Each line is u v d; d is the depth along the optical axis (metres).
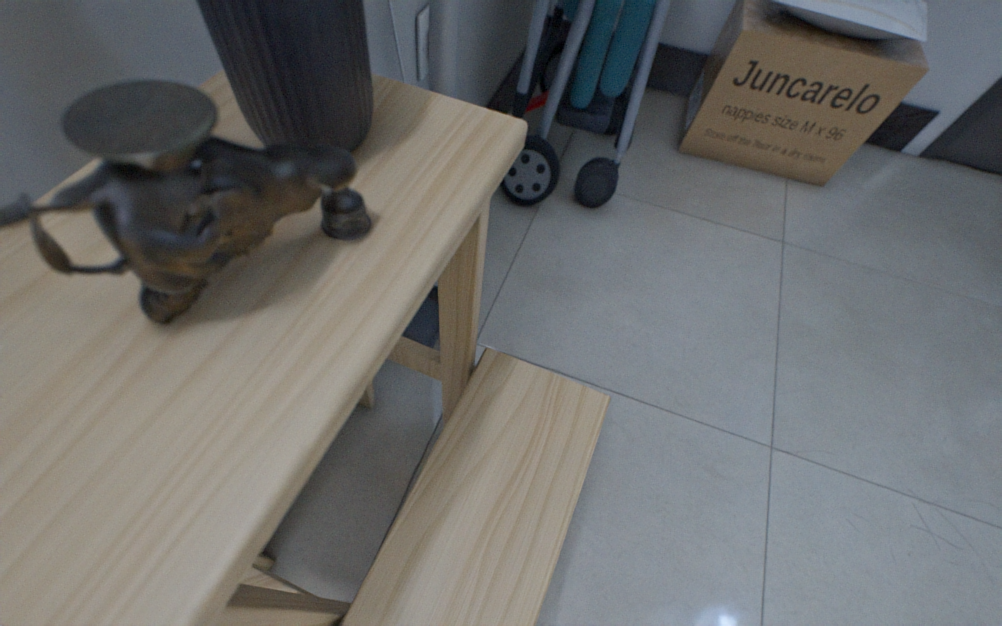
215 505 0.148
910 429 0.755
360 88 0.209
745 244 0.948
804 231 0.978
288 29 0.173
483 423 0.437
